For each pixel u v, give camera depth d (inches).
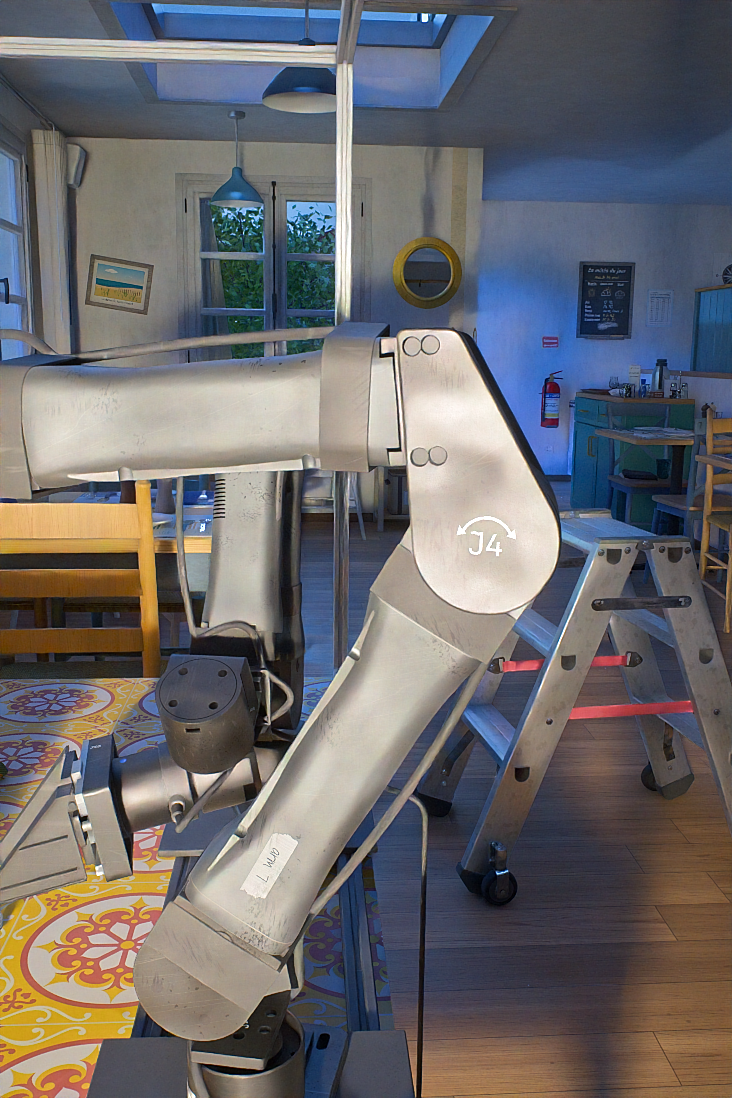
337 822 18.89
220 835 20.61
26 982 28.93
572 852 95.05
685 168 288.40
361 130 243.97
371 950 30.68
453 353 16.39
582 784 110.12
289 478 35.07
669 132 242.13
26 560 88.98
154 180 258.81
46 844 28.60
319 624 173.38
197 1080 19.99
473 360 16.38
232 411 17.77
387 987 28.90
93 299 262.60
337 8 155.52
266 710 31.49
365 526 271.32
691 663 86.76
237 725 28.16
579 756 117.78
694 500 197.26
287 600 35.45
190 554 89.95
